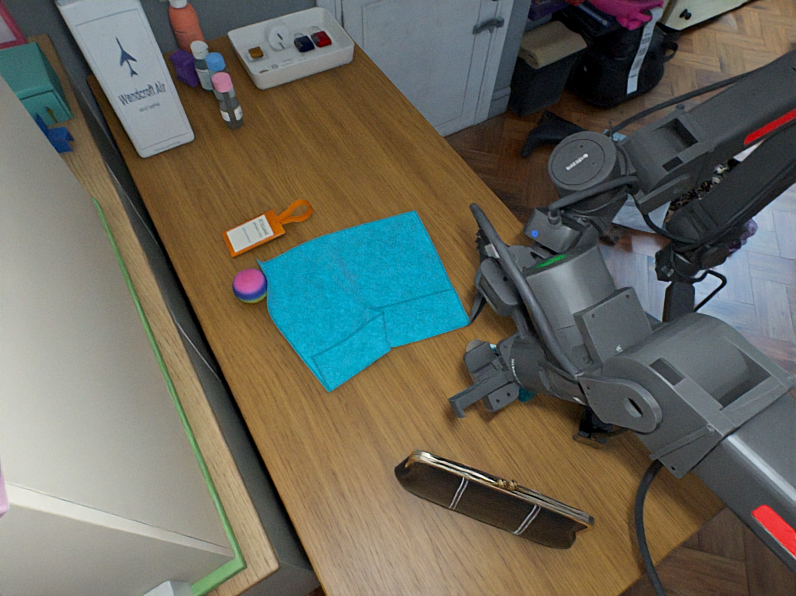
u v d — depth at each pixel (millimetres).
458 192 875
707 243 661
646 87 2131
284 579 711
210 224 823
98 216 736
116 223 767
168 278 946
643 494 416
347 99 991
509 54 1865
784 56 476
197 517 458
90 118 1015
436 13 1524
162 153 901
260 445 644
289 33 1087
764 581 1240
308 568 802
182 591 458
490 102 2000
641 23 1887
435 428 662
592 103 2105
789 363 1545
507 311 415
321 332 726
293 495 615
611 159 459
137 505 333
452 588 570
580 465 644
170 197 849
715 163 508
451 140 2000
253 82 1008
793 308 1647
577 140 481
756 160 611
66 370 329
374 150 921
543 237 461
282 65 1031
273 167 892
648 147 503
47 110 831
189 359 661
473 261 801
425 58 1637
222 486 579
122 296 620
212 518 509
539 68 1898
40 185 500
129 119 822
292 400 676
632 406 302
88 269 520
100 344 431
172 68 1023
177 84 998
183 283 764
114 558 323
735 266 1727
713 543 1280
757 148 609
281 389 683
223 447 602
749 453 246
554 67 1930
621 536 603
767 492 241
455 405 434
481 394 439
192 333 877
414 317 741
